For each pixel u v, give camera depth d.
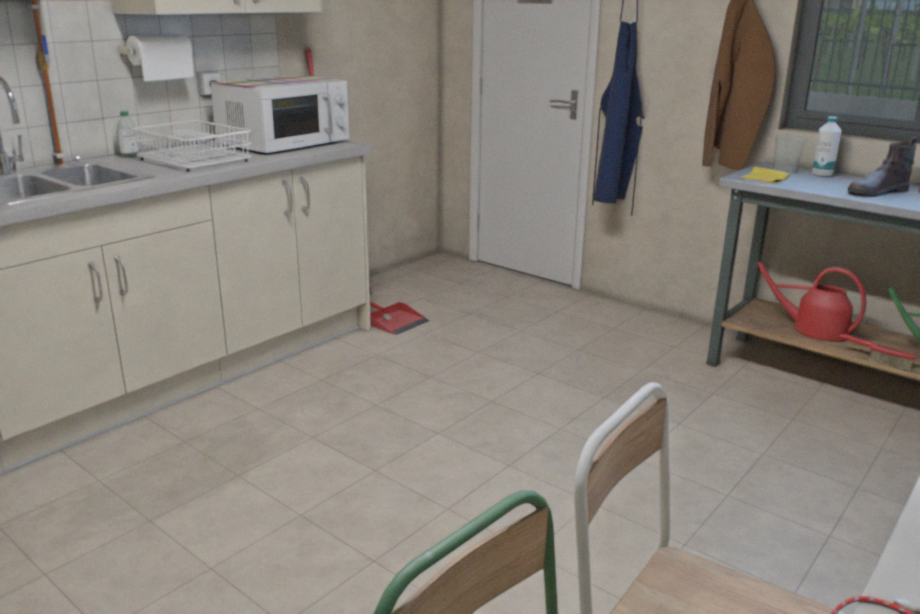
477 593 1.151
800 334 3.267
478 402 3.142
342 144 3.432
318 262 3.430
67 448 2.779
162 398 3.057
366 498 2.533
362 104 4.169
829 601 2.110
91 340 2.696
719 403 3.155
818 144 3.212
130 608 2.056
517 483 2.622
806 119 3.420
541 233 4.442
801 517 2.459
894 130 3.206
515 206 4.507
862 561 2.263
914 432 2.952
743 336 3.719
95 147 3.112
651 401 3.166
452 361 3.492
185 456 2.746
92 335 2.694
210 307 3.048
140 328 2.833
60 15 2.879
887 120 3.213
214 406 3.083
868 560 2.267
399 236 4.661
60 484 2.573
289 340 3.499
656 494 2.570
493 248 4.704
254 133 3.174
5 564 2.203
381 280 4.468
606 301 4.203
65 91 2.965
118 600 2.083
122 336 2.785
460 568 1.099
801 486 2.617
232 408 3.070
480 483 2.619
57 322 2.585
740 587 1.516
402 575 0.995
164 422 2.961
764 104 3.343
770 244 3.604
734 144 3.457
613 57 3.845
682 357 3.558
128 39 3.049
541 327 3.862
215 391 3.199
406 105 4.428
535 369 3.427
